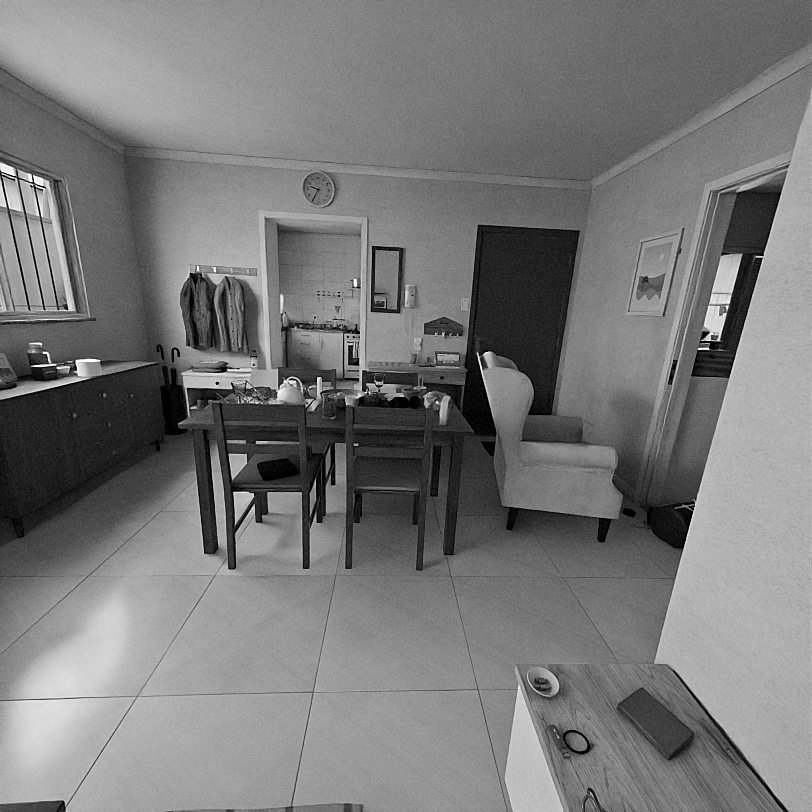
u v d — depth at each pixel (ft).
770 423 2.449
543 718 2.709
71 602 5.594
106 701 4.270
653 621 5.750
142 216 11.439
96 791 3.517
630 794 2.316
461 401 12.410
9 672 4.559
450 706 4.370
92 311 10.012
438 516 8.327
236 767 3.723
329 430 6.145
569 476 7.347
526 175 11.446
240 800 3.486
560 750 2.510
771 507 2.428
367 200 11.629
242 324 11.946
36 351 8.030
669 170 8.640
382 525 7.878
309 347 22.261
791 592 2.303
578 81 6.800
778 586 2.376
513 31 5.679
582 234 12.203
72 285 9.612
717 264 7.843
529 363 13.211
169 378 12.708
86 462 8.216
